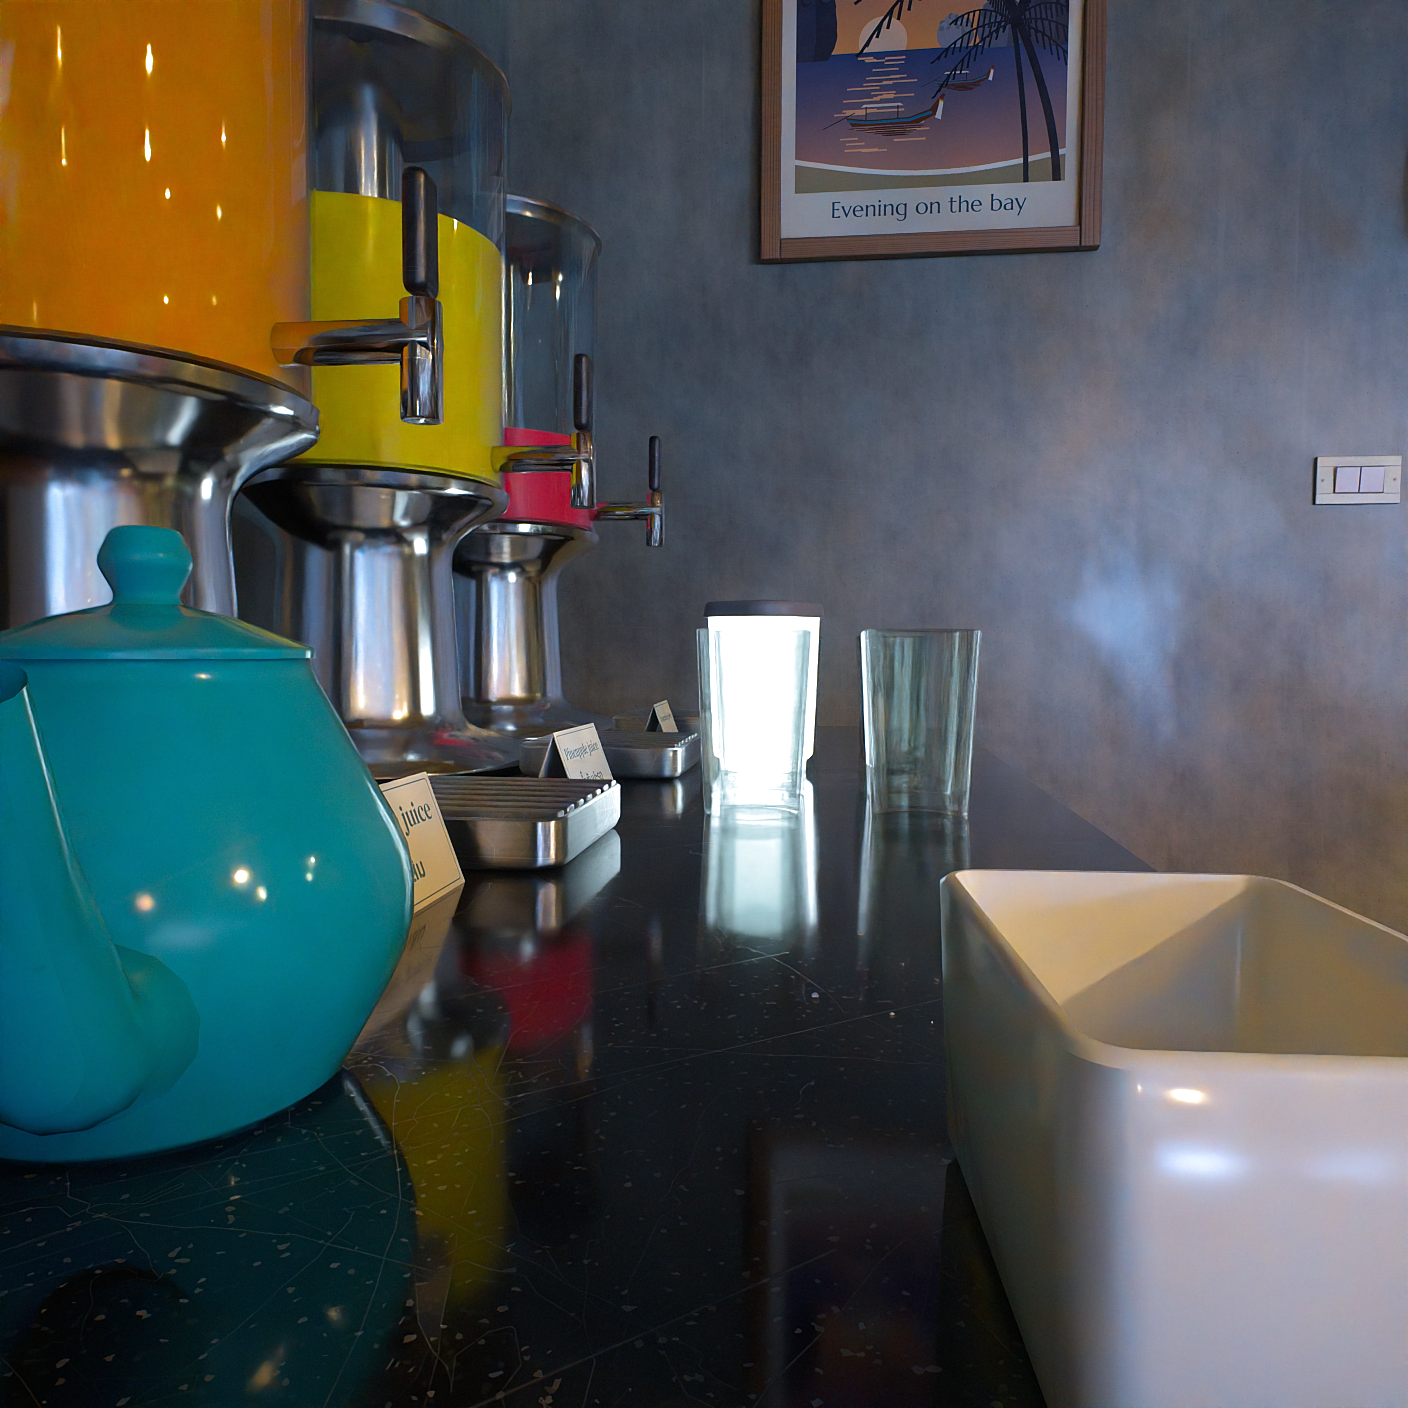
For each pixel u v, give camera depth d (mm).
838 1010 257
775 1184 174
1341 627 1578
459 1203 167
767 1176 176
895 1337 135
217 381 430
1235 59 1554
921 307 1631
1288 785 1600
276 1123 195
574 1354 132
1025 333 1614
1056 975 187
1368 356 1553
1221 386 1581
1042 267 1605
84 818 167
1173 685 1614
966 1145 165
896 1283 147
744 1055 229
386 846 206
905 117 1607
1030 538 1629
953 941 172
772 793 639
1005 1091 135
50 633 181
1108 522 1613
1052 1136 112
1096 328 1600
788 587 1681
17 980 121
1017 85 1584
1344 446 1564
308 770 194
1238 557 1592
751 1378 128
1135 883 186
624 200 1681
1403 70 1526
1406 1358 103
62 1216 163
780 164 1625
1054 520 1623
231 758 182
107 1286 145
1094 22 1554
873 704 1674
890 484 1652
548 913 349
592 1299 143
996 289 1616
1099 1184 105
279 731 192
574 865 426
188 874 170
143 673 179
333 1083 213
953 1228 161
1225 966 185
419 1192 170
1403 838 1583
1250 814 1609
